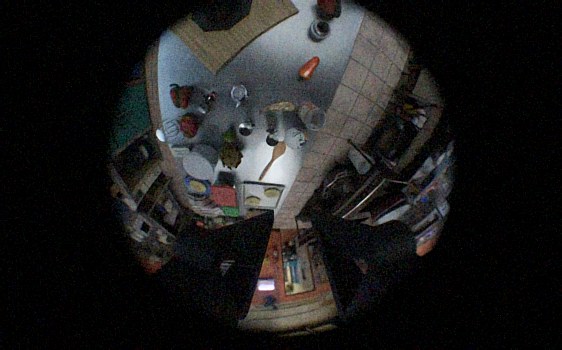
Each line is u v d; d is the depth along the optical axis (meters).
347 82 1.091
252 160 0.579
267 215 0.081
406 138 1.114
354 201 1.294
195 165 0.433
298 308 1.718
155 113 1.043
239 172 0.624
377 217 1.100
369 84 1.089
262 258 0.062
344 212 1.413
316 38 0.265
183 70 0.286
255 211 0.889
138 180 0.978
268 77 0.355
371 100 1.220
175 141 0.461
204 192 0.699
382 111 1.315
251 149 0.538
